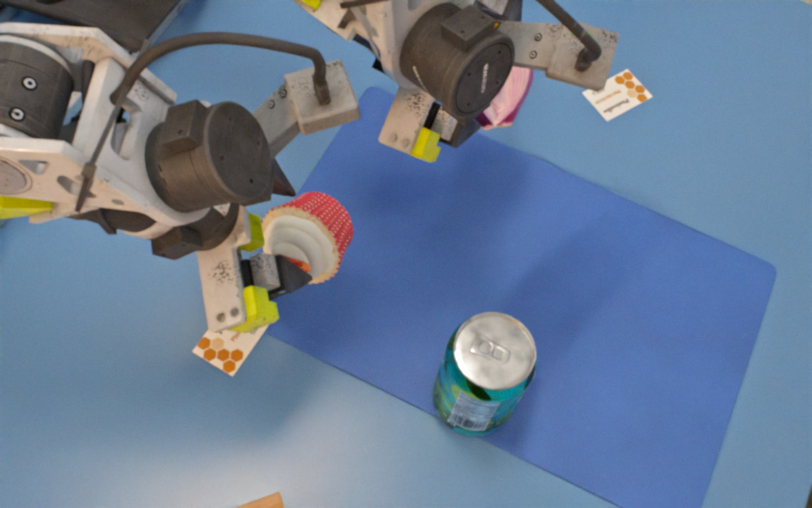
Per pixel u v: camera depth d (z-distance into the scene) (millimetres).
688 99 938
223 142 502
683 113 929
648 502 738
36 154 457
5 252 789
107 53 499
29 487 702
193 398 746
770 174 905
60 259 791
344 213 713
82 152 472
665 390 784
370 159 863
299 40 925
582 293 819
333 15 569
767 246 866
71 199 495
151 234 567
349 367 766
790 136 929
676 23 985
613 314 813
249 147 522
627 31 973
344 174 852
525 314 804
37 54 486
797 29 998
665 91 940
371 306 794
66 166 465
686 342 807
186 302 784
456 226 838
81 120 487
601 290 822
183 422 736
